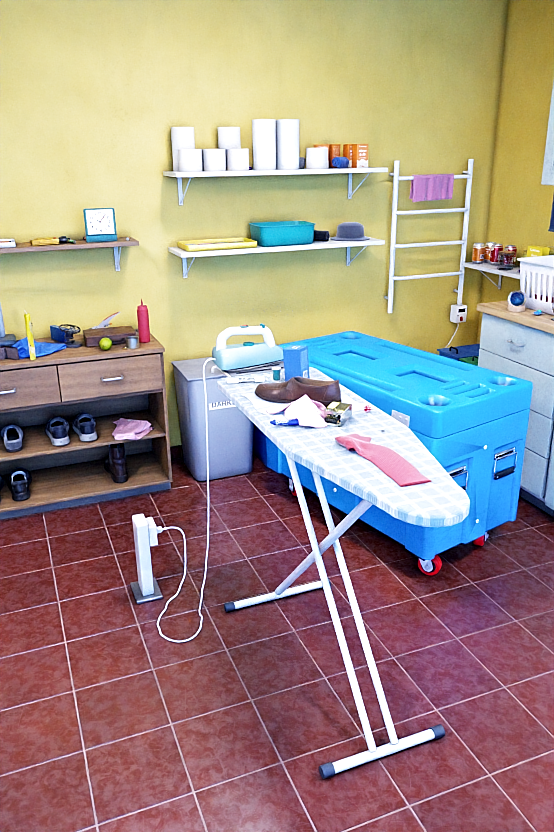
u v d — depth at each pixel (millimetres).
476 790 1863
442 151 3908
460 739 2026
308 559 2273
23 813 1815
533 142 3736
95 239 3232
